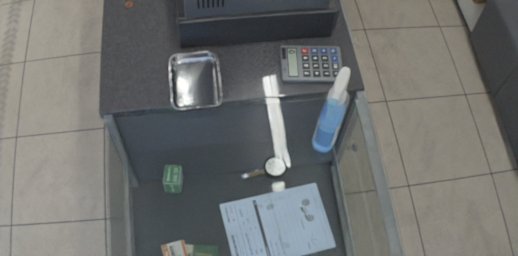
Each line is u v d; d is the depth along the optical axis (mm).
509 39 2081
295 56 1302
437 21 2600
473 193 2152
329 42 1345
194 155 1480
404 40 2526
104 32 1341
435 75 2434
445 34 2559
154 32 1344
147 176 1564
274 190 1582
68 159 2171
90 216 2057
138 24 1355
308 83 1283
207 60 1303
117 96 1250
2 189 2092
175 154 1461
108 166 2163
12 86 2335
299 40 1344
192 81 1274
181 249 1278
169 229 1514
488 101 2378
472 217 2100
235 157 1524
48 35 2480
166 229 1514
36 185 2109
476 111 2348
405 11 2618
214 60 1298
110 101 1243
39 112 2273
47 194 2092
